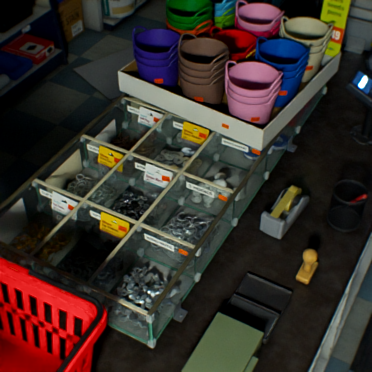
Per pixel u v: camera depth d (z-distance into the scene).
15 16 3.194
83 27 3.863
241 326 1.201
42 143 3.066
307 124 1.769
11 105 3.302
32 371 1.191
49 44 3.455
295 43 1.596
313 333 1.258
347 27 2.044
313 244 1.434
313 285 1.347
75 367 0.968
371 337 2.242
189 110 1.567
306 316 1.288
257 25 1.661
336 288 1.341
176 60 1.602
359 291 2.398
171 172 1.463
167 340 1.246
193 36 1.564
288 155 1.668
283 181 1.592
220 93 1.573
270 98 1.466
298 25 1.702
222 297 1.324
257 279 1.355
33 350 1.210
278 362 1.209
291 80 1.553
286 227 1.442
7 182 2.858
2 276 1.118
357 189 1.570
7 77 3.243
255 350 1.177
